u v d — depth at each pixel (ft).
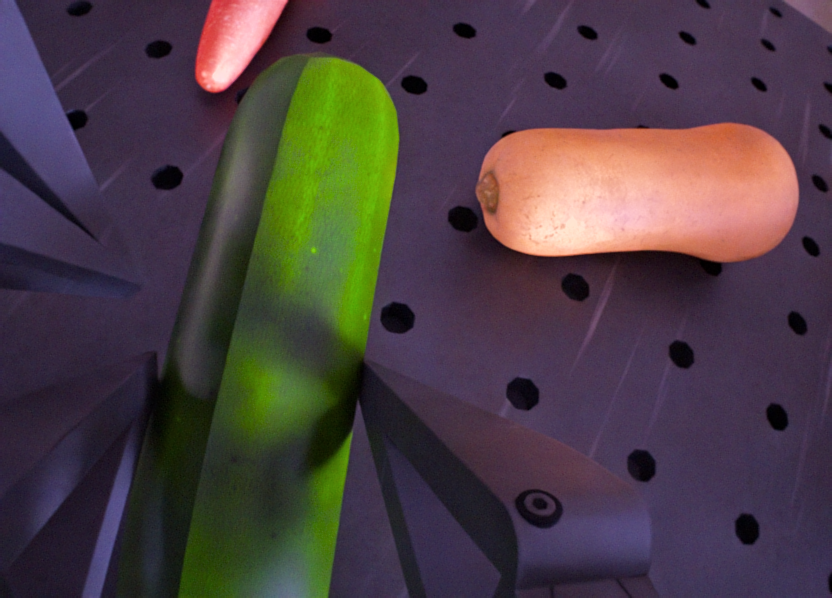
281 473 0.403
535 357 0.762
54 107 0.332
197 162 0.784
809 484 0.766
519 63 0.987
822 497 0.761
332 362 0.436
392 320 0.789
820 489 0.766
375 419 0.440
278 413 0.409
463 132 0.894
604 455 0.726
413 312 0.755
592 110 0.974
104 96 0.801
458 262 0.797
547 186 0.697
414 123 0.882
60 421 0.288
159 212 0.743
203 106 0.824
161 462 0.402
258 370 0.407
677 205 0.729
